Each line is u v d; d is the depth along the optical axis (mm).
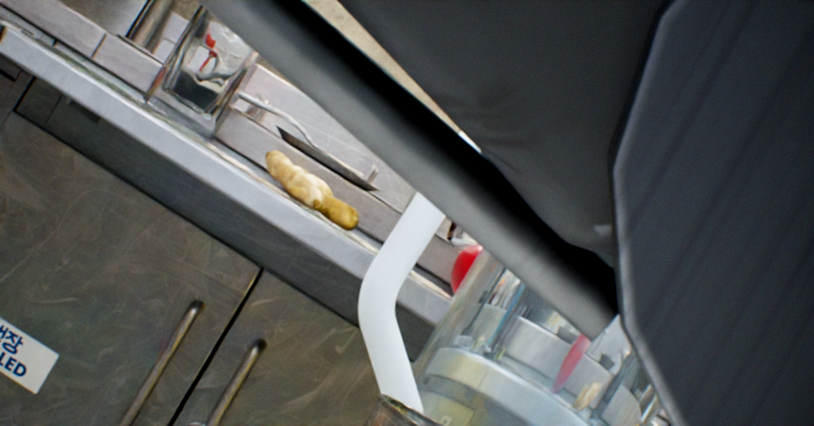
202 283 2859
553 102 61
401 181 3406
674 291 58
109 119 2572
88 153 2913
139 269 2860
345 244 2568
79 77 2572
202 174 2570
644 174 58
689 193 58
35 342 2861
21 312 2862
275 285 2858
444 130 67
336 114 68
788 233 58
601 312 67
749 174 57
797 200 57
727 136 57
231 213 2910
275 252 2909
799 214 58
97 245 2861
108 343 2860
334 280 2908
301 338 2857
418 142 67
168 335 2859
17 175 2862
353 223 2772
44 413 2861
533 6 60
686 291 58
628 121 58
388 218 2897
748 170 57
